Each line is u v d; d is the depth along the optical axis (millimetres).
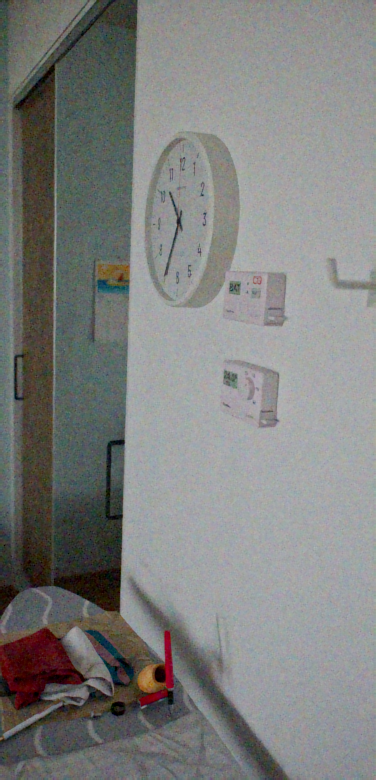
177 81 1205
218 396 1103
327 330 820
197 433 1185
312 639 877
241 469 1039
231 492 1073
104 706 1068
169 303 1156
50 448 2507
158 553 1387
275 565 956
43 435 2616
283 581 938
